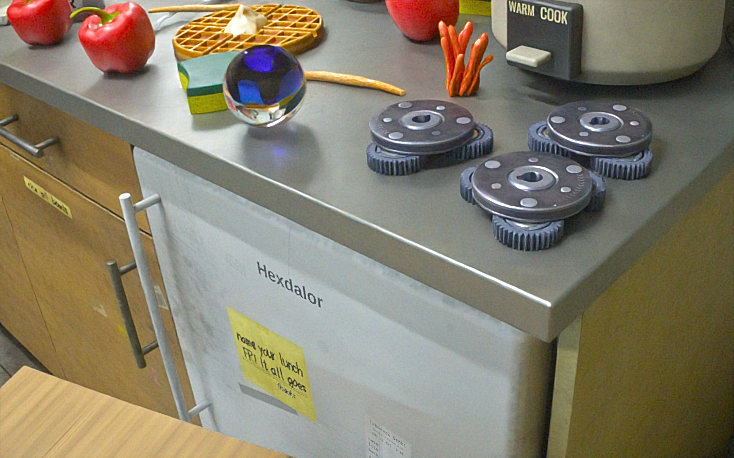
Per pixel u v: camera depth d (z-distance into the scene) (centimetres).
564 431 62.1
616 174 62.2
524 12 72.7
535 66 71.4
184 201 82.9
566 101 74.7
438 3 86.9
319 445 86.2
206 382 100.7
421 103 70.7
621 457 75.2
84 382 147.2
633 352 66.4
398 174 65.3
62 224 116.5
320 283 71.5
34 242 130.9
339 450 83.5
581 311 53.7
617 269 55.9
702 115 70.6
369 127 72.9
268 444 95.8
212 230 81.4
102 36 85.1
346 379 75.8
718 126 68.6
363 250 61.4
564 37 70.9
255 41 91.2
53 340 150.0
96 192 101.6
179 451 58.5
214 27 95.7
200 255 85.8
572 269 53.0
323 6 104.3
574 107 68.0
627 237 55.6
